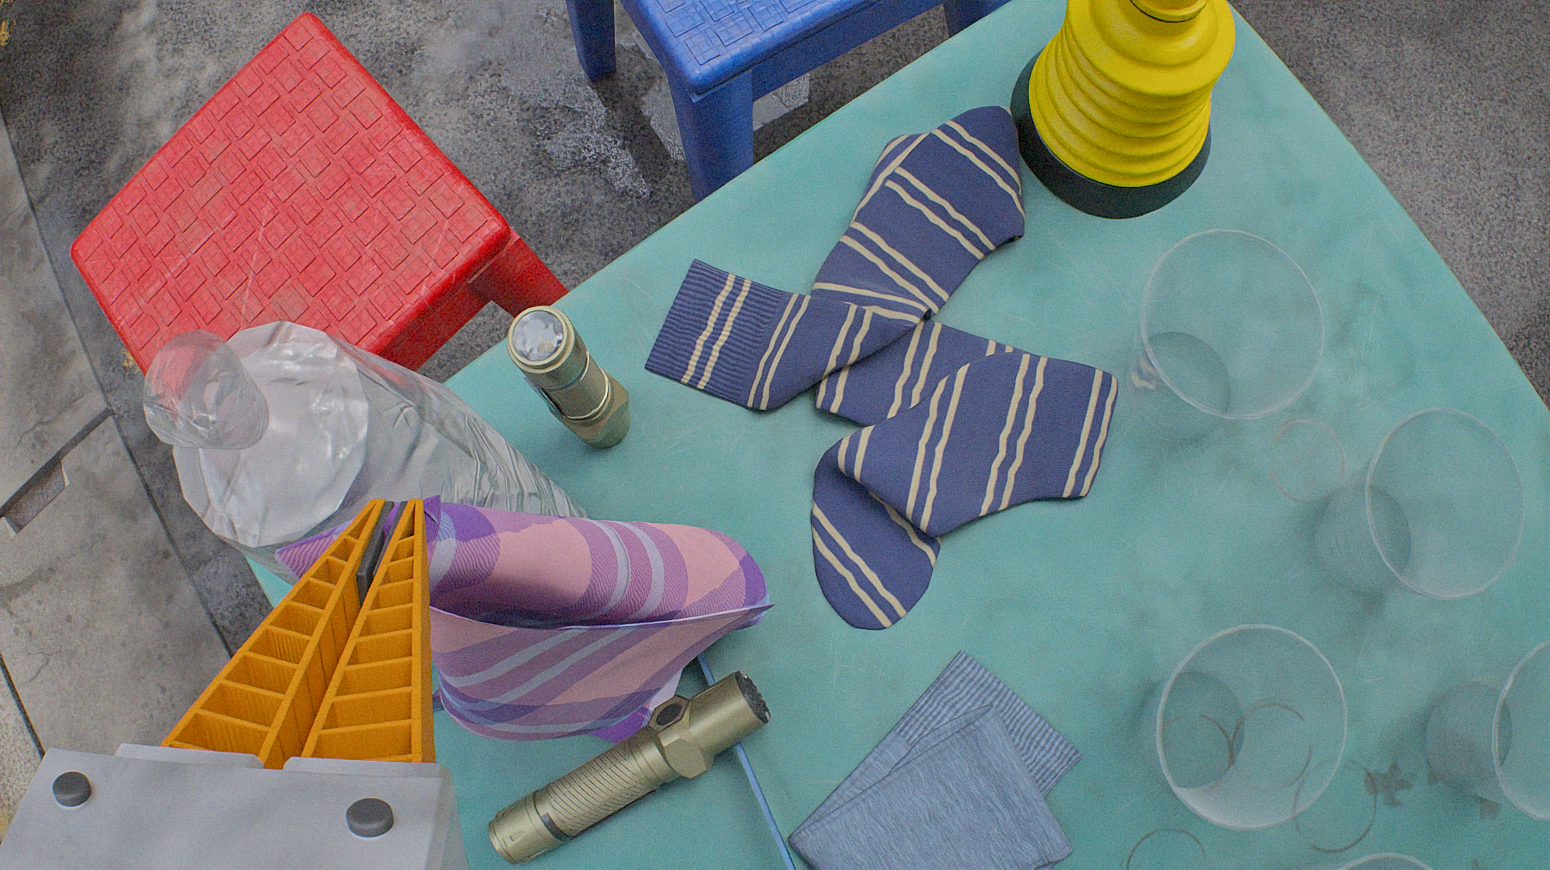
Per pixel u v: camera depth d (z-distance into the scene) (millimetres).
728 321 594
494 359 598
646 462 585
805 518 577
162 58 1486
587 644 367
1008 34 622
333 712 199
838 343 566
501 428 591
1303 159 603
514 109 1437
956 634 563
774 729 558
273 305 941
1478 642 550
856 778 550
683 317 595
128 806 146
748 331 593
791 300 588
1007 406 577
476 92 1444
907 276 591
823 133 615
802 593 570
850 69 1428
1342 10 1426
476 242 944
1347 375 580
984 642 562
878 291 577
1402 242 592
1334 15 1425
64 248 1436
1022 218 586
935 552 569
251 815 148
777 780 554
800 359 571
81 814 142
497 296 1013
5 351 1412
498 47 1456
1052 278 595
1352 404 577
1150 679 555
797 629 567
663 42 977
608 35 1352
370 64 1461
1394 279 588
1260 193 600
